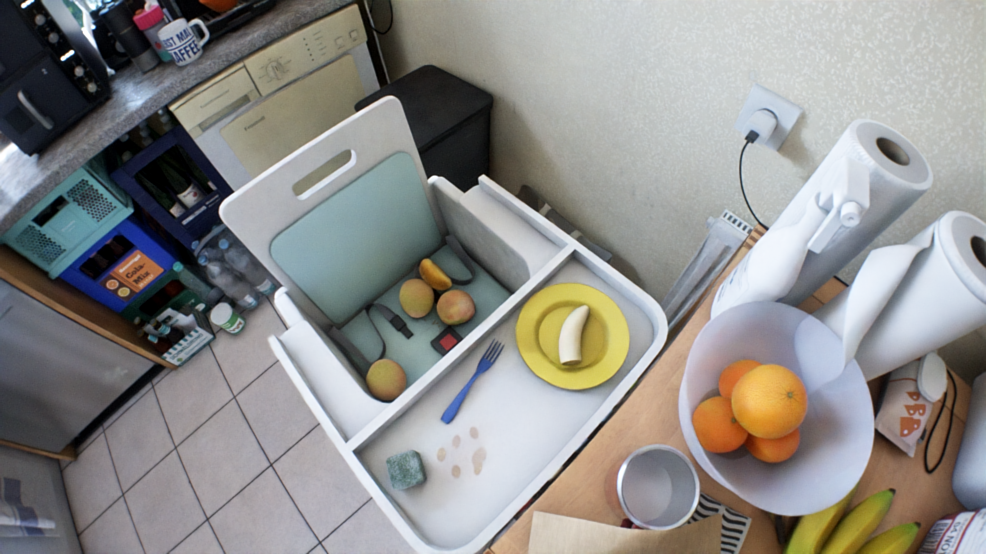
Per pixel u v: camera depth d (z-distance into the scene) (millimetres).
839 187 273
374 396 649
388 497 422
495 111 1057
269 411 1201
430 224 768
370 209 643
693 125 634
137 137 1186
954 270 234
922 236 268
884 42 331
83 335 930
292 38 916
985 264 240
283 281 601
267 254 554
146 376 1278
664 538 311
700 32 514
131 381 1155
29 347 797
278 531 1000
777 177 568
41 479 913
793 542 324
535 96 896
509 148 1129
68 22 683
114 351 1045
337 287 683
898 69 336
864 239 342
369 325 751
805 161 512
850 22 349
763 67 476
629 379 468
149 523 993
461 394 488
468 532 408
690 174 708
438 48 1049
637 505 382
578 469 413
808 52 414
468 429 472
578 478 408
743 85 518
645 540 314
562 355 488
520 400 487
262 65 905
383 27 1198
